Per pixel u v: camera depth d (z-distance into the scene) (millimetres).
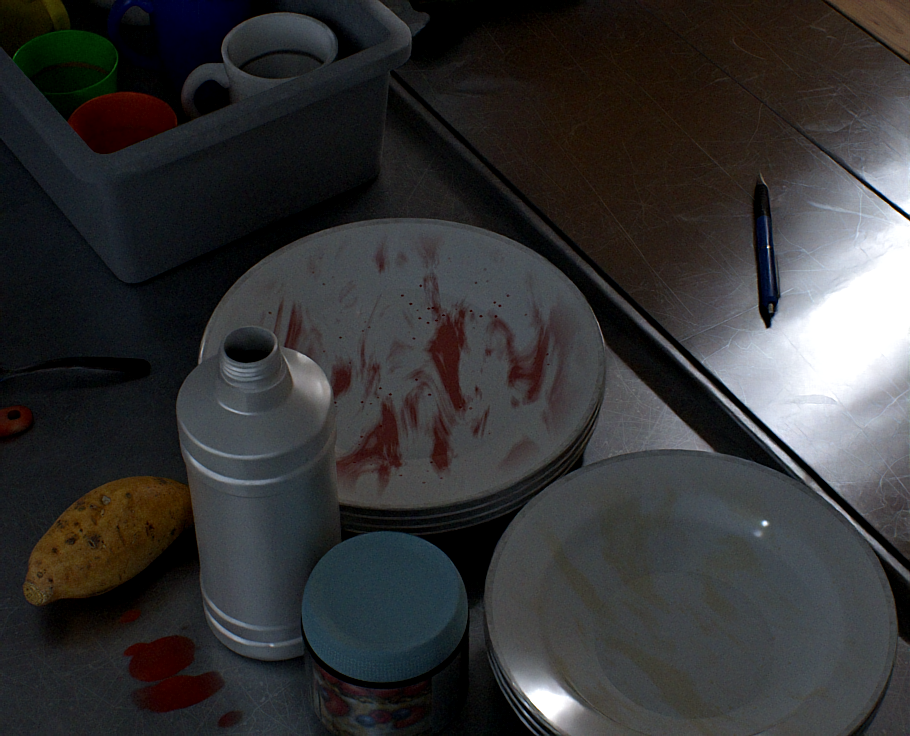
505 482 1080
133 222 1214
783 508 1053
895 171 1313
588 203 1287
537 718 959
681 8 1450
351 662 939
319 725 1014
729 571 1055
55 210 1310
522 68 1394
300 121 1248
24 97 1205
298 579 995
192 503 984
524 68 1394
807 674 996
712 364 1178
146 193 1204
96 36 1307
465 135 1338
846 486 1108
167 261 1258
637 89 1377
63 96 1260
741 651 1021
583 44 1416
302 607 965
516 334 1185
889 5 1455
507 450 1107
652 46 1415
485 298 1206
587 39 1420
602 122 1349
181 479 1137
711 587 1052
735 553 1057
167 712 1019
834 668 981
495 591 1007
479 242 1228
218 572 997
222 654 1046
